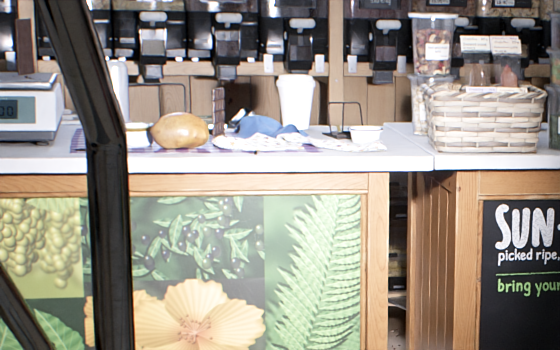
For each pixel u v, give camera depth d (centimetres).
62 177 285.0
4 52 409.4
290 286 303.6
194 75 470.1
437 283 337.1
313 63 435.2
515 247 316.3
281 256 301.4
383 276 306.3
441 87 319.0
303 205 299.7
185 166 286.0
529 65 455.7
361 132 309.9
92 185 169.6
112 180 169.4
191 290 298.7
